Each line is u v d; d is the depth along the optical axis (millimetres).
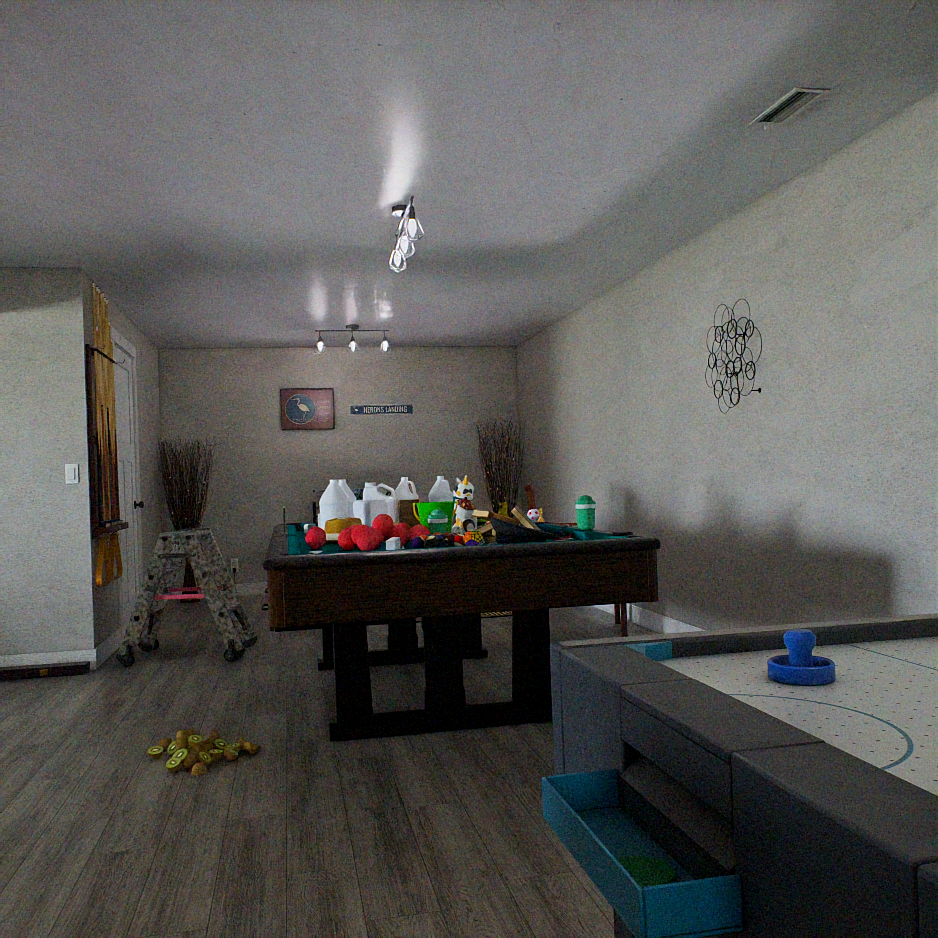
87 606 5077
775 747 727
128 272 5254
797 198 3939
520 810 2694
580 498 3762
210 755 3273
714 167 3801
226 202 4027
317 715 3884
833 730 842
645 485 5722
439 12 2455
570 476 7230
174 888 2255
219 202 4024
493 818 2639
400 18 2479
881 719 872
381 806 2770
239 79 2814
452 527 4126
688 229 4767
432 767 3126
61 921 2103
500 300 6499
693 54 2759
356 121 3176
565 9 2464
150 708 4118
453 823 2612
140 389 7050
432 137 3351
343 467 8416
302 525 5359
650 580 3154
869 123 3372
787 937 641
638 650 1140
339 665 3488
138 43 2564
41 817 2783
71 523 5067
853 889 562
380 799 2831
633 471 5912
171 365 8125
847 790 622
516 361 8763
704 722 802
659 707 858
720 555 4759
